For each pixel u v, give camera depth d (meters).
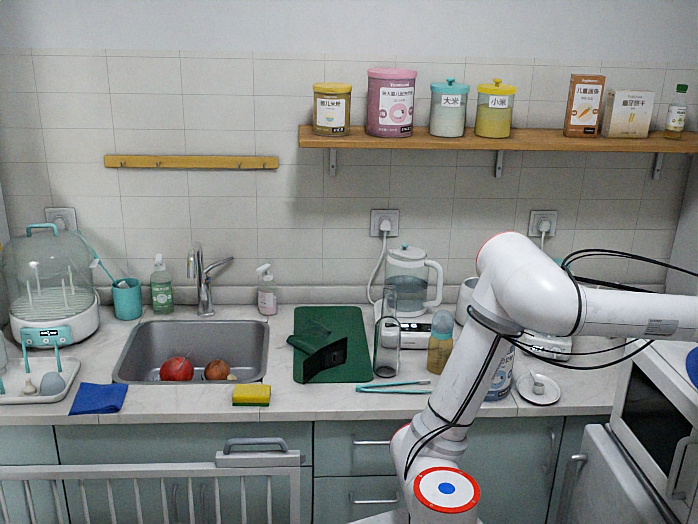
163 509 1.668
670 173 2.123
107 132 1.951
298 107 1.963
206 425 1.670
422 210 2.112
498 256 1.181
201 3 1.837
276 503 1.779
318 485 1.766
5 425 1.609
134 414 1.621
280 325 2.050
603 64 1.978
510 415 1.700
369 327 2.055
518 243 1.187
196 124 1.961
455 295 2.213
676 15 1.938
